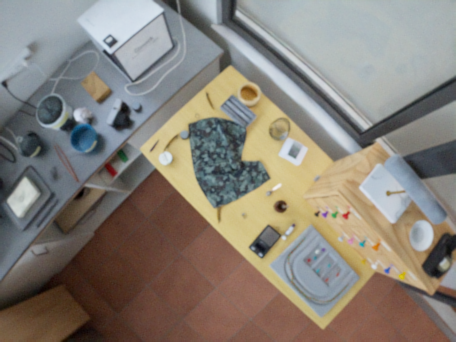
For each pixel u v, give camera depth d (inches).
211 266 69.69
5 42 31.34
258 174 42.91
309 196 38.94
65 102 40.00
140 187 72.27
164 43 41.37
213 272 69.48
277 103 54.68
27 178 39.76
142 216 71.20
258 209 42.35
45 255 49.47
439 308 68.05
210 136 43.74
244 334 67.13
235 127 43.95
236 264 69.87
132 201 71.72
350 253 41.54
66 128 41.64
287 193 42.76
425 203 21.40
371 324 67.63
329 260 41.16
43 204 39.55
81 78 43.25
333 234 41.95
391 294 68.92
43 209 40.12
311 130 52.03
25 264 44.02
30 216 39.78
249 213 42.25
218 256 70.10
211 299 68.43
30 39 34.80
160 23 36.56
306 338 67.07
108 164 54.78
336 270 40.94
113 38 33.40
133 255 69.68
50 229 50.60
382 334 67.14
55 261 56.99
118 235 70.34
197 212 71.62
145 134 49.69
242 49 46.56
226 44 50.69
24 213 39.39
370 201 27.72
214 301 68.36
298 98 45.41
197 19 50.79
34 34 34.74
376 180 27.41
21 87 40.13
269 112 44.57
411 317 67.83
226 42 50.00
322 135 49.93
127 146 56.37
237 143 43.60
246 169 42.41
